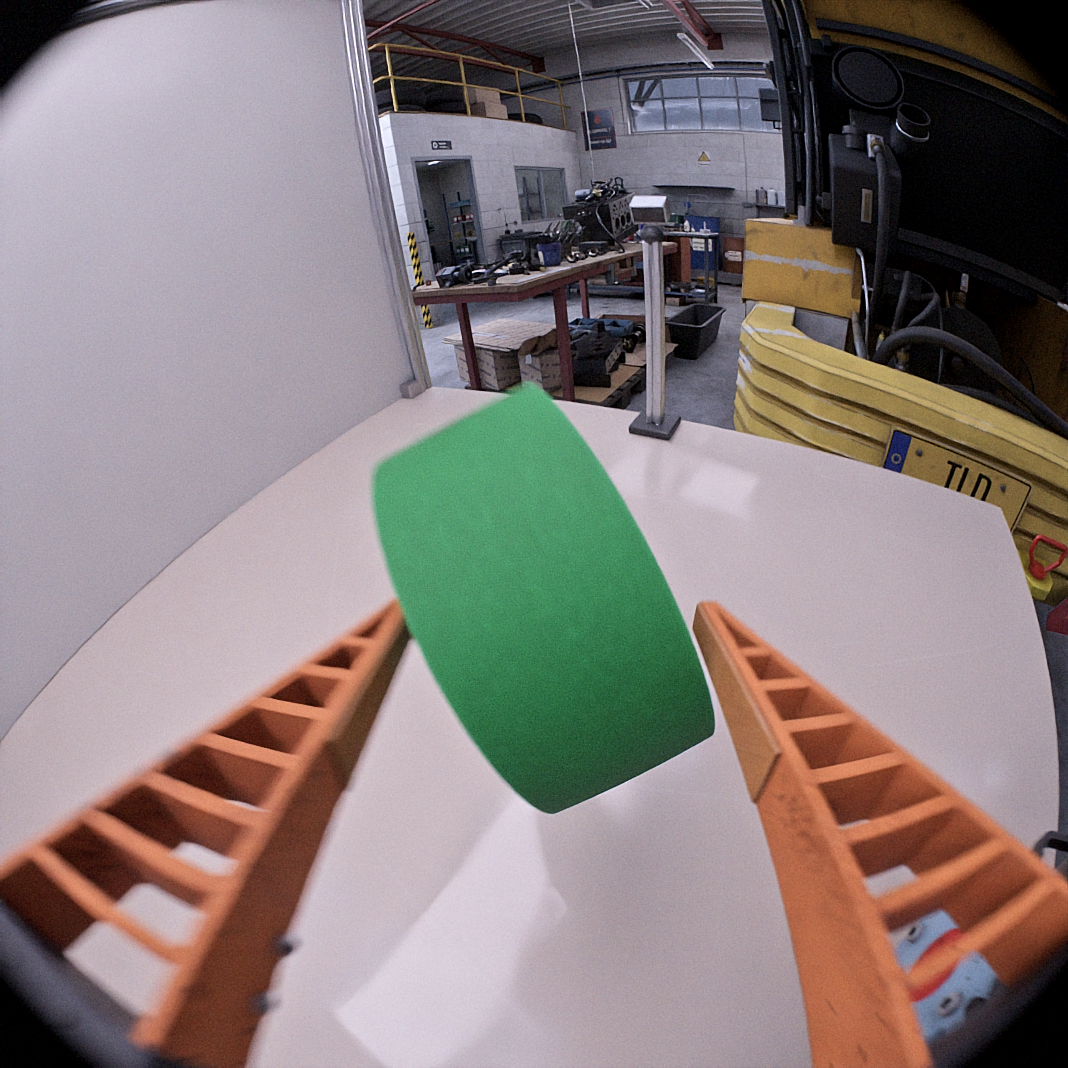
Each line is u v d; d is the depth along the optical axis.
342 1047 0.130
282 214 0.508
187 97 0.282
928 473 0.642
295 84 0.400
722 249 6.099
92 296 0.323
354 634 0.091
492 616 0.085
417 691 0.345
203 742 0.055
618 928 0.195
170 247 0.389
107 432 0.402
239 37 0.272
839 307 1.045
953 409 0.570
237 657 0.386
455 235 8.152
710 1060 0.112
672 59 4.195
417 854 0.243
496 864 0.236
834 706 0.065
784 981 0.142
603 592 0.085
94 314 0.335
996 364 0.539
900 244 1.192
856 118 0.683
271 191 0.475
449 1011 0.158
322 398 0.694
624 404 2.671
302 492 0.616
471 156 4.522
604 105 5.329
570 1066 0.125
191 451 0.521
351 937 0.195
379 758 0.301
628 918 0.199
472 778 0.285
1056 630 0.525
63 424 0.343
